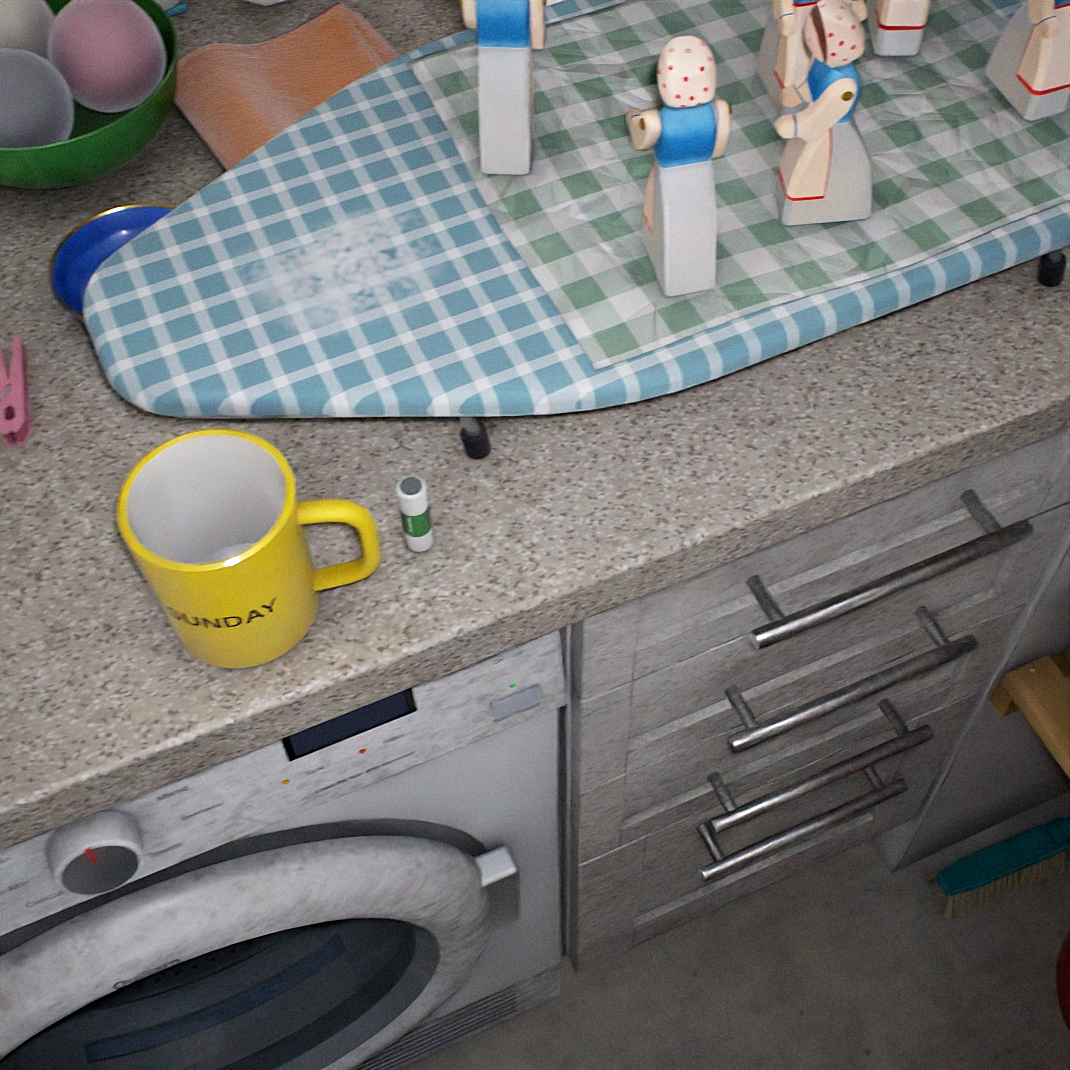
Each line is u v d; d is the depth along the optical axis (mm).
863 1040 1452
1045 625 1128
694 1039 1455
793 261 719
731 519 737
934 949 1506
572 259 722
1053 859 1562
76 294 826
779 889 1545
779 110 783
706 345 688
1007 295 827
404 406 676
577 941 1268
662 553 726
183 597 630
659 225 686
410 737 839
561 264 720
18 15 851
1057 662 1193
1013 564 1009
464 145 773
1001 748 1351
